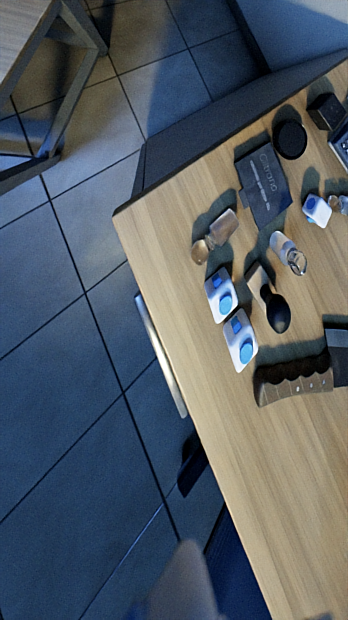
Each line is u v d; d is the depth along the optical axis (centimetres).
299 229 37.5
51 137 71.3
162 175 34.5
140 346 75.6
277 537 26.0
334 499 29.1
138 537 64.5
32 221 73.4
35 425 62.6
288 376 29.7
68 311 71.1
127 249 27.7
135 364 73.9
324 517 28.2
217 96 111.9
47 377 65.8
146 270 27.9
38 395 64.2
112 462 66.3
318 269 36.9
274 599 24.5
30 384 64.2
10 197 72.9
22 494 58.7
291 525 26.7
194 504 70.6
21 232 71.7
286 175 39.2
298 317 33.5
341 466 30.5
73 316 71.3
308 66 74.0
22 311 67.3
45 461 61.6
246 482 26.2
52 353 67.4
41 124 81.2
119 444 67.8
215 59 117.1
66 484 61.9
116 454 67.0
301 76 61.6
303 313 34.0
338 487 29.7
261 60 121.1
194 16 119.2
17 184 54.5
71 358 68.6
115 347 73.1
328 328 34.9
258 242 34.2
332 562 27.3
